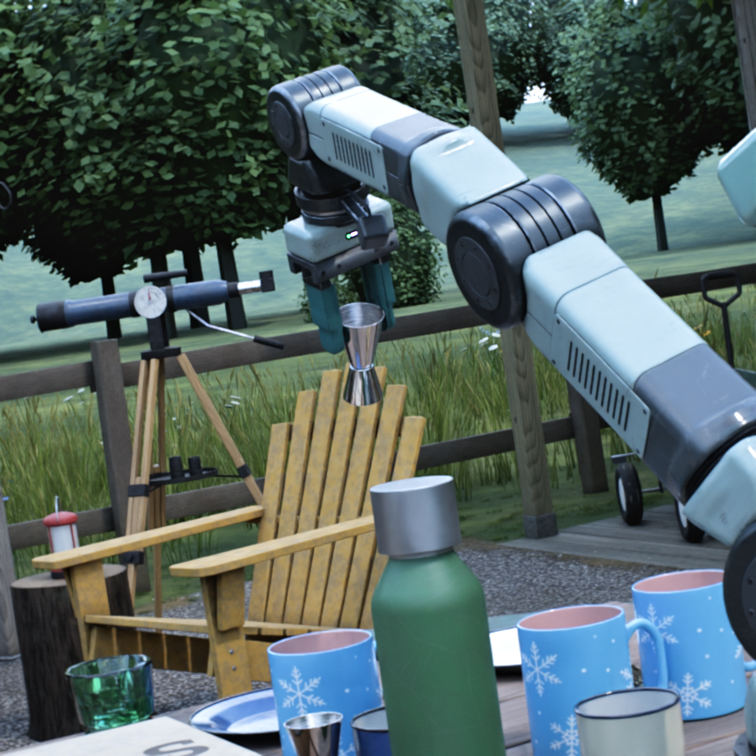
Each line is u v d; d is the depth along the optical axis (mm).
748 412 1315
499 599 6452
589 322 1385
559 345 1420
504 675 2000
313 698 1655
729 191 1168
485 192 1483
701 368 1354
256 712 1970
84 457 10955
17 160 44053
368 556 4874
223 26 42371
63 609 5167
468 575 1403
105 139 42577
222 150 42790
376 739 1520
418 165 1515
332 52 44174
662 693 1516
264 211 44372
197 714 1937
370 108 1628
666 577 1783
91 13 44407
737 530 1295
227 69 42186
